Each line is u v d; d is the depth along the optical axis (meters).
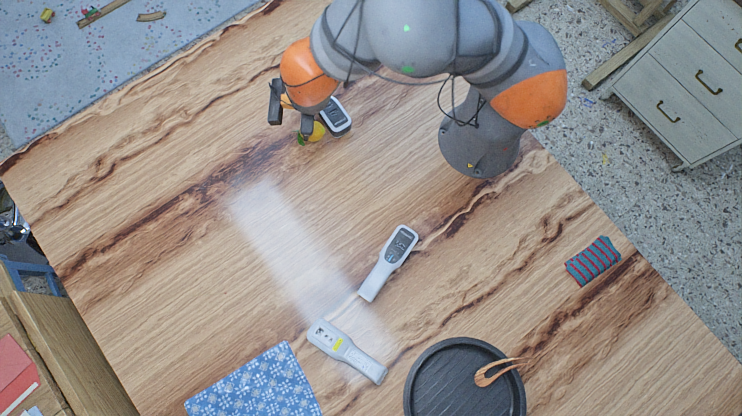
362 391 1.131
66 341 1.246
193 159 1.278
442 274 1.217
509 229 1.258
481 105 1.010
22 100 2.109
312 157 1.293
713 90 1.718
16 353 1.117
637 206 2.088
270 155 1.290
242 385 1.109
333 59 0.791
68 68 2.162
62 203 1.230
